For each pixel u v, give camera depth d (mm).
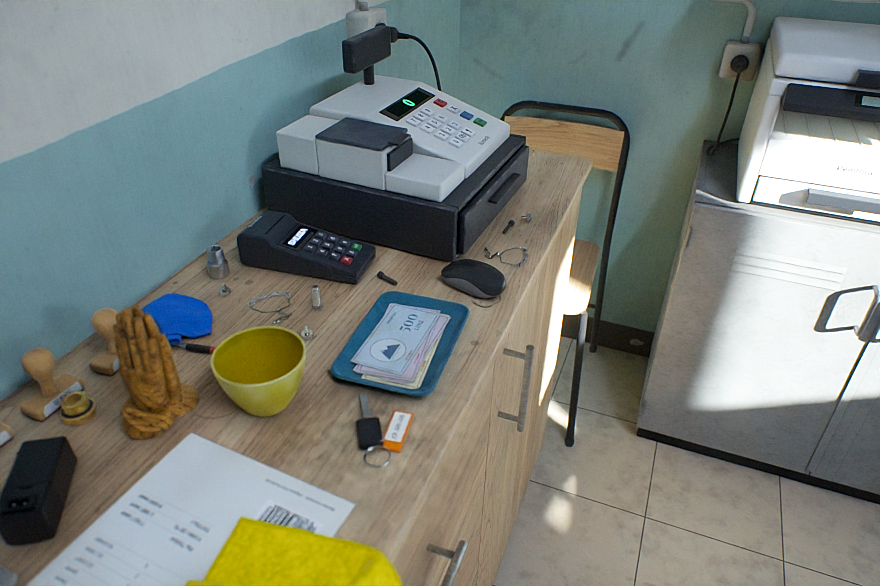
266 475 659
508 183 1084
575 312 1664
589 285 1754
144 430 690
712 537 1634
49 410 718
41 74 707
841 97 1248
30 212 731
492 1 1791
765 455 1729
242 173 1074
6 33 662
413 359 801
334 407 742
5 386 750
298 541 593
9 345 743
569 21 1743
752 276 1484
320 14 1186
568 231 1326
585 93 1827
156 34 843
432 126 1086
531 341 1184
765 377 1607
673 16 1644
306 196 1050
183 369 792
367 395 759
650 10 1657
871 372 1497
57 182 755
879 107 1225
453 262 954
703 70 1684
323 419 726
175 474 659
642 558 1583
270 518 617
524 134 1891
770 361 1579
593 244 1936
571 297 1706
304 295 925
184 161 942
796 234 1398
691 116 1753
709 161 1645
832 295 1438
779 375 1590
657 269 2027
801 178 1365
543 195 1201
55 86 726
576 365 1739
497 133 1135
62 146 751
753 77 1605
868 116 1230
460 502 897
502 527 1383
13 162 699
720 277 1514
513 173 1117
